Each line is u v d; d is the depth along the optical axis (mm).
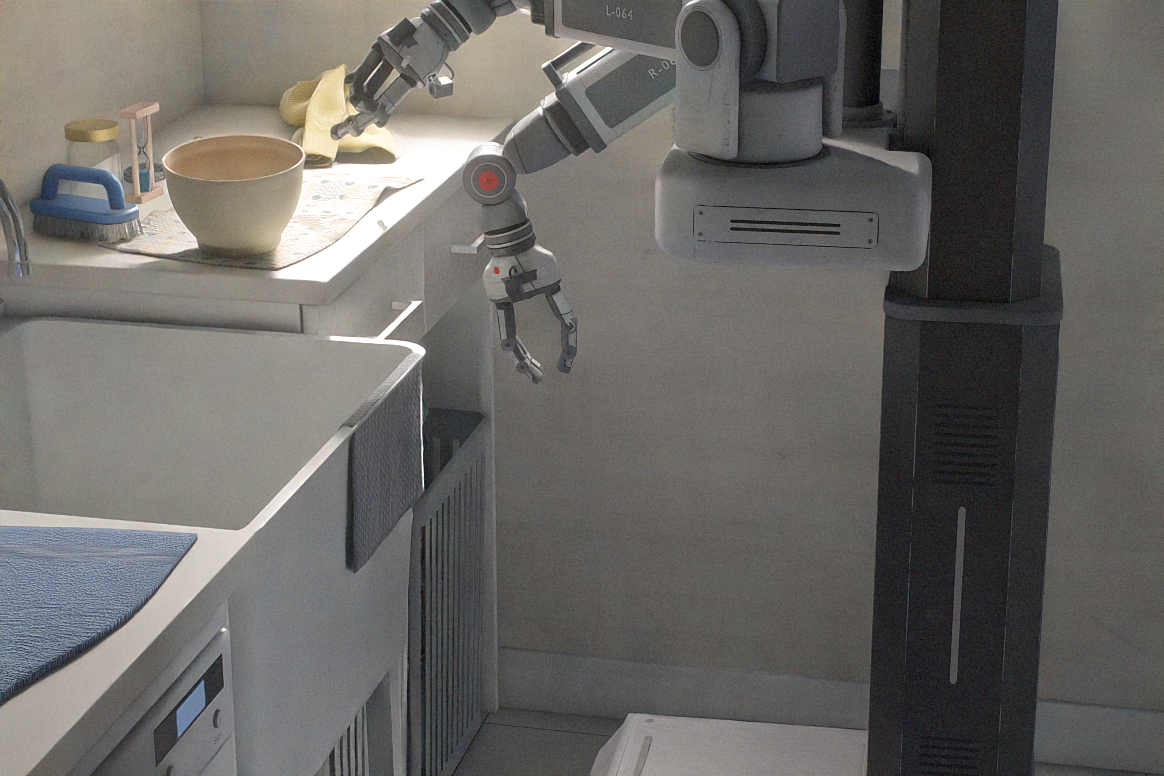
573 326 2978
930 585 2728
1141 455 3456
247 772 2283
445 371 3621
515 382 3638
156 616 1940
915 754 2797
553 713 3783
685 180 2469
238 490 2794
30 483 2810
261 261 2789
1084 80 3309
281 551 2283
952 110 2578
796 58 2470
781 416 3560
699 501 3632
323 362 2729
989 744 2778
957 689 2763
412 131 3427
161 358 2773
